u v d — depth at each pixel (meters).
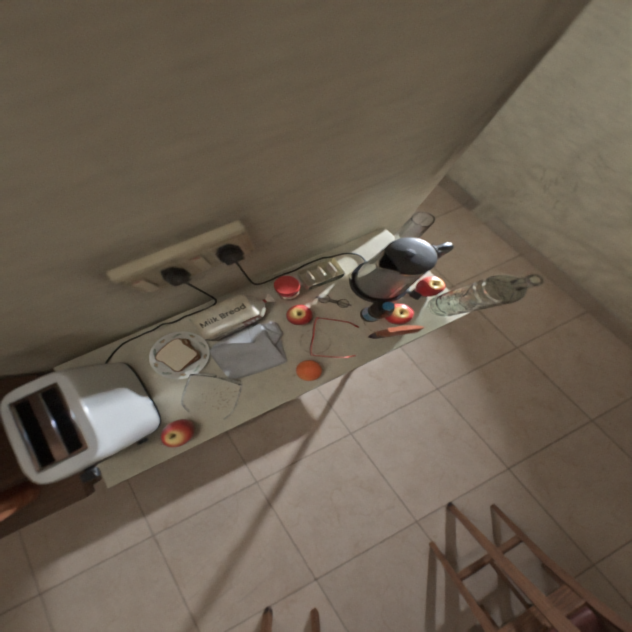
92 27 0.158
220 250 0.429
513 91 0.419
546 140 1.174
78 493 0.582
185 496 1.265
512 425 1.332
